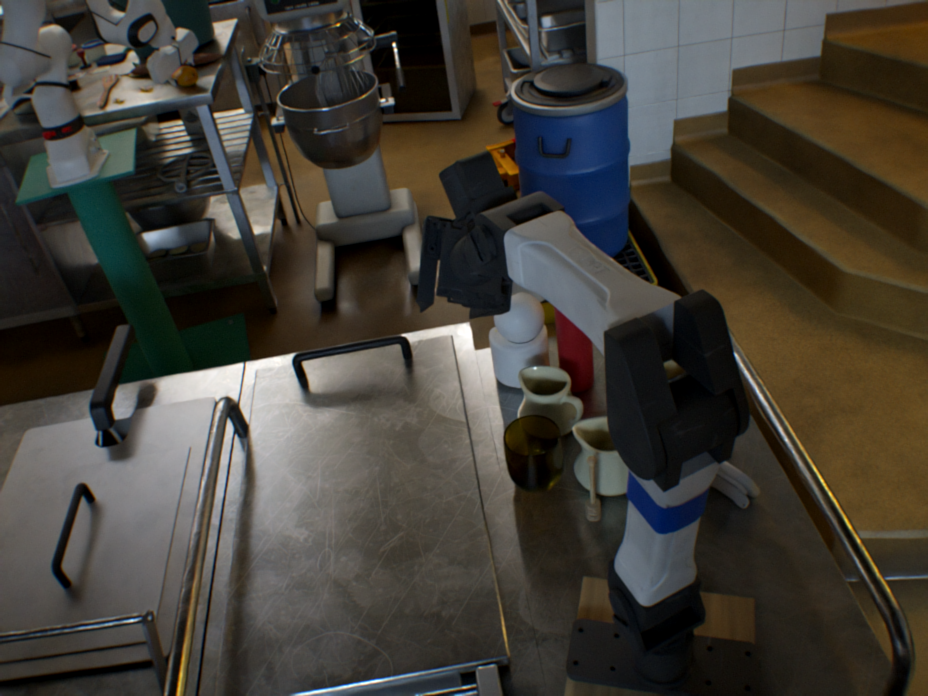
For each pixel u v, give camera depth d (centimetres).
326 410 122.6
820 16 286.9
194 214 318.6
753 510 102.4
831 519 87.9
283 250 347.8
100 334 315.2
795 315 245.5
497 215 74.9
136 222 319.2
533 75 271.0
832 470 197.7
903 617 77.5
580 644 88.9
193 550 95.4
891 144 256.2
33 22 204.5
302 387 127.6
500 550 102.5
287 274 332.0
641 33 283.3
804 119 276.9
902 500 187.8
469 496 105.7
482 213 75.8
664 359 63.7
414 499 106.5
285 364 132.8
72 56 308.9
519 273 73.3
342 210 330.0
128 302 259.4
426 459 111.9
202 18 286.5
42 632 88.7
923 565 186.6
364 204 329.6
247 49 444.7
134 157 232.8
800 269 255.6
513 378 123.6
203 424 127.8
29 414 136.7
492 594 93.8
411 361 129.2
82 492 113.9
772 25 287.0
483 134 414.1
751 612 90.3
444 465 110.6
